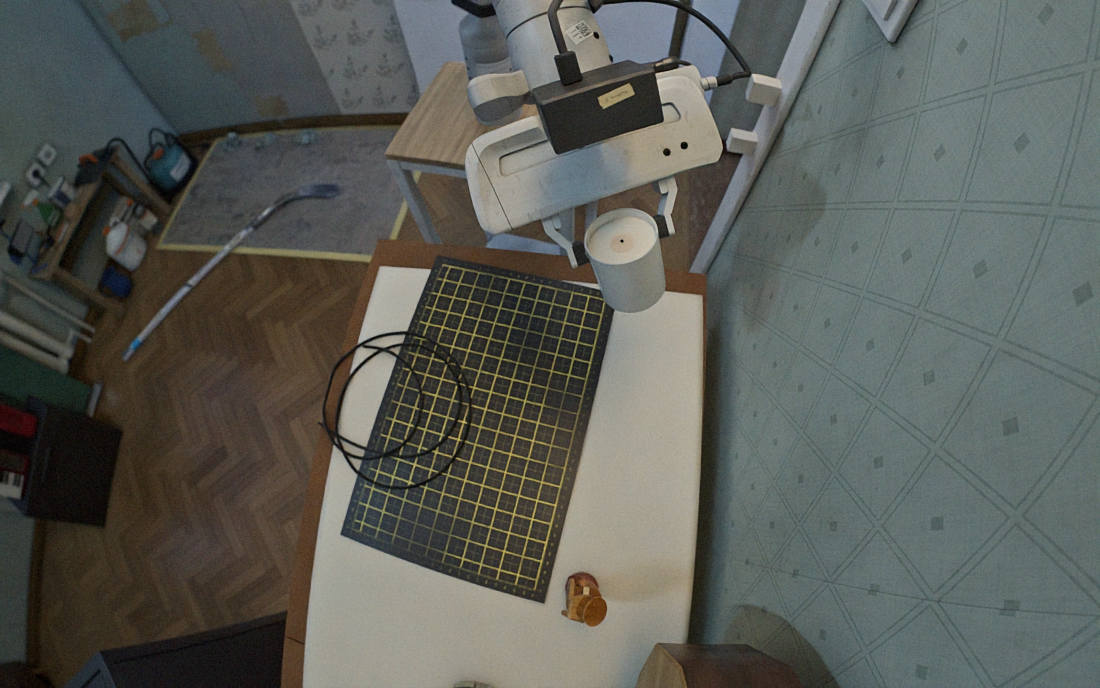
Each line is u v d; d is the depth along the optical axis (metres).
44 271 1.055
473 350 0.640
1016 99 0.140
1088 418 0.104
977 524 0.160
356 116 1.841
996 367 0.166
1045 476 0.123
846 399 0.318
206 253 1.656
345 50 1.494
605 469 0.584
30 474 0.835
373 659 0.483
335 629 0.495
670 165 0.318
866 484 0.271
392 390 0.618
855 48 0.305
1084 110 0.097
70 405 1.139
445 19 1.228
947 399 0.203
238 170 1.835
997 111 0.156
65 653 0.919
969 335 0.190
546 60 0.271
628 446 0.595
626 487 0.575
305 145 1.871
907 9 0.214
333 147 1.856
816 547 0.320
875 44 0.273
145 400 1.400
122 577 1.119
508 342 0.645
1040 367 0.136
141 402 1.396
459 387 0.615
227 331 1.515
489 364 0.633
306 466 1.339
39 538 1.078
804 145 0.428
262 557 1.218
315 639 0.487
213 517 1.254
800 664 0.289
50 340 1.177
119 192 1.533
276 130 1.920
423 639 0.498
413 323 0.655
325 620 0.499
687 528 0.555
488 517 0.557
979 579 0.147
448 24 1.247
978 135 0.175
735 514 0.523
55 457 0.962
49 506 0.901
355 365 0.633
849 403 0.313
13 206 0.925
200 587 1.154
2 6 0.547
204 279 1.605
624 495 0.571
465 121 0.772
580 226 1.674
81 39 1.007
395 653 0.488
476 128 0.764
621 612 0.516
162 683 0.446
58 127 1.066
